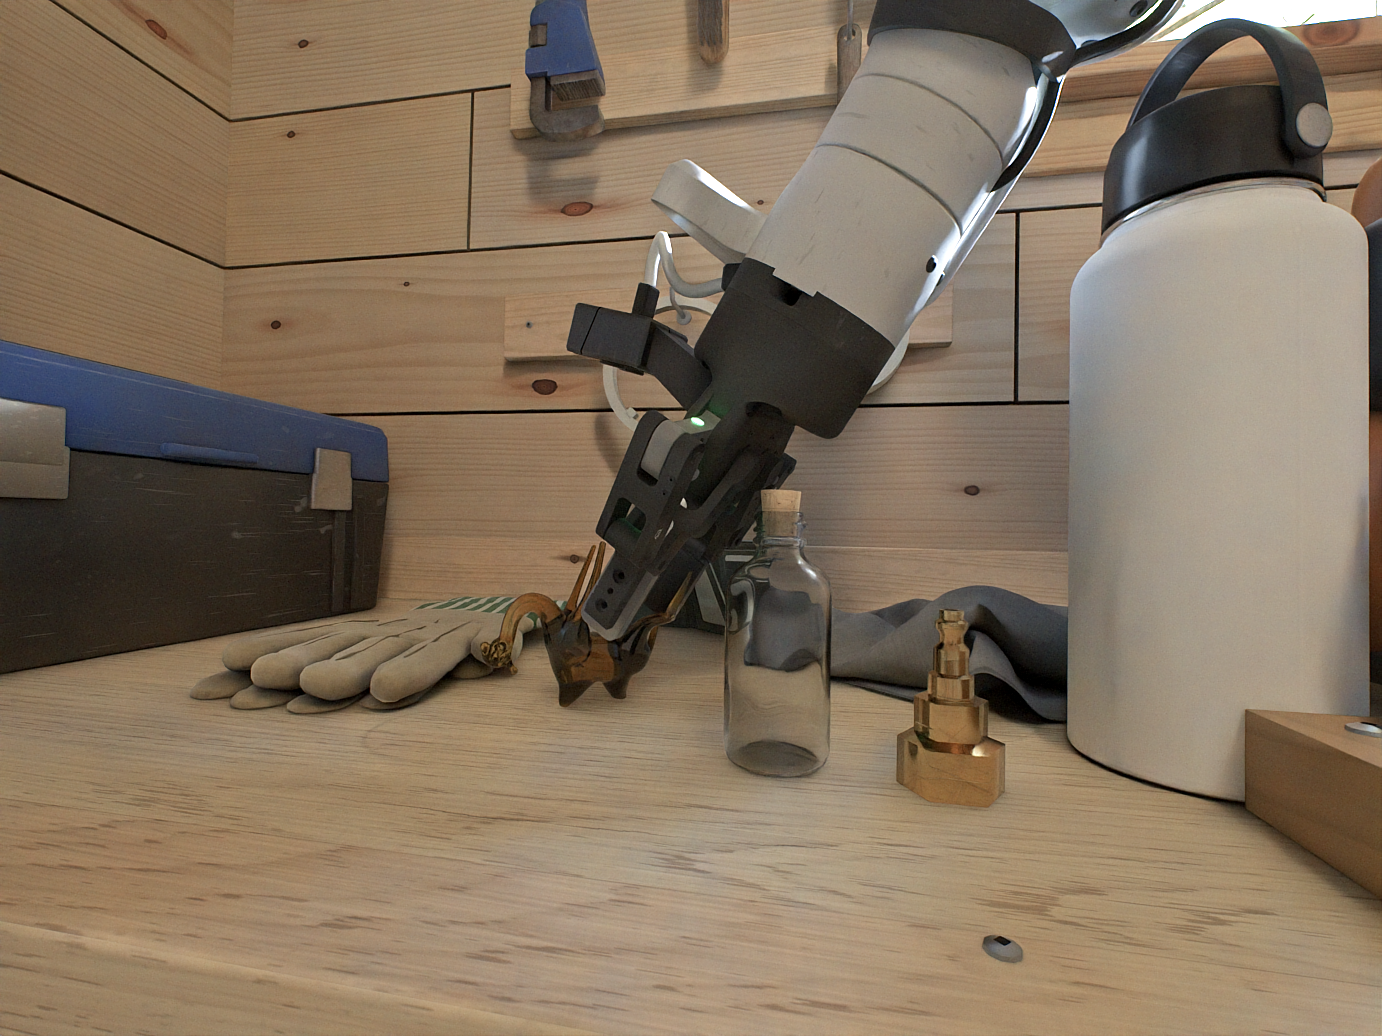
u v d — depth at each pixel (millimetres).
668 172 259
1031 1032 114
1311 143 218
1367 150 570
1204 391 219
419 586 724
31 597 360
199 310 781
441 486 744
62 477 366
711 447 258
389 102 776
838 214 239
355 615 594
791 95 653
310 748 248
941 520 633
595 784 219
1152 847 183
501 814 195
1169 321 226
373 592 633
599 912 147
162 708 296
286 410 528
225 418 471
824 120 666
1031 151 255
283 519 523
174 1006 130
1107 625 242
